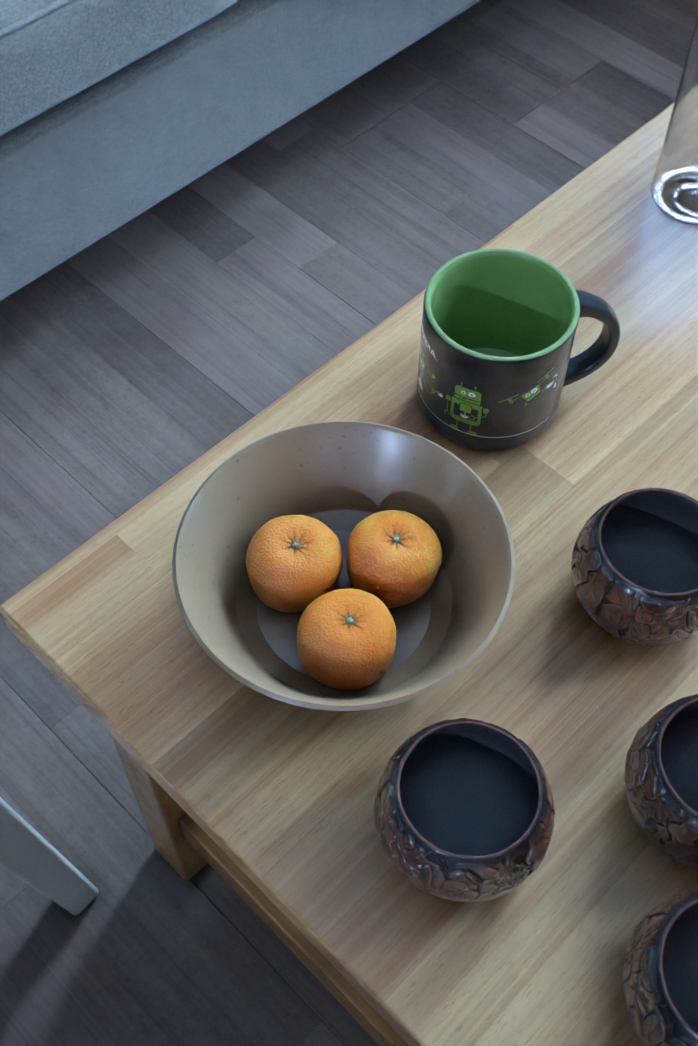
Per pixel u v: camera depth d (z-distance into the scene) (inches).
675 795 22.49
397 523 26.34
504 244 33.97
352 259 56.94
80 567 27.95
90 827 41.56
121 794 42.22
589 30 66.91
